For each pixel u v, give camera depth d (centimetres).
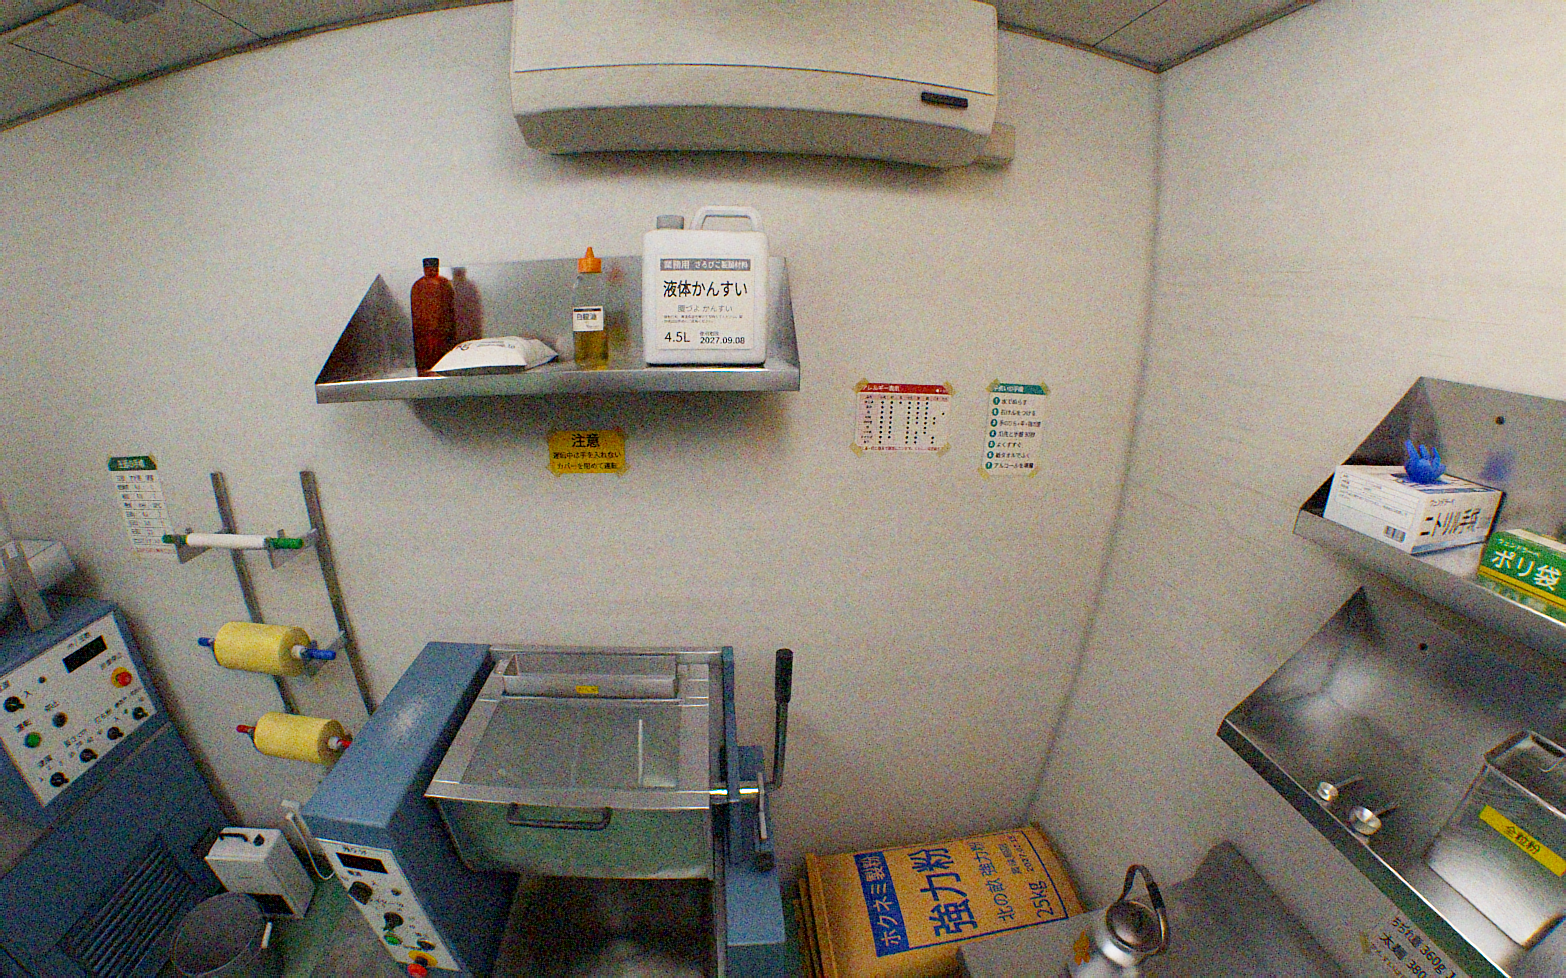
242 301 92.0
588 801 80.2
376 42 80.4
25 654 73.0
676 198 98.0
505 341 84.1
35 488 94.8
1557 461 35.2
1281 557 79.2
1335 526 50.6
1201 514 99.8
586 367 88.1
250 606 111.6
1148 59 92.3
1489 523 42.6
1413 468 44.9
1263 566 83.2
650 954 104.2
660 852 86.2
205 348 93.5
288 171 85.6
